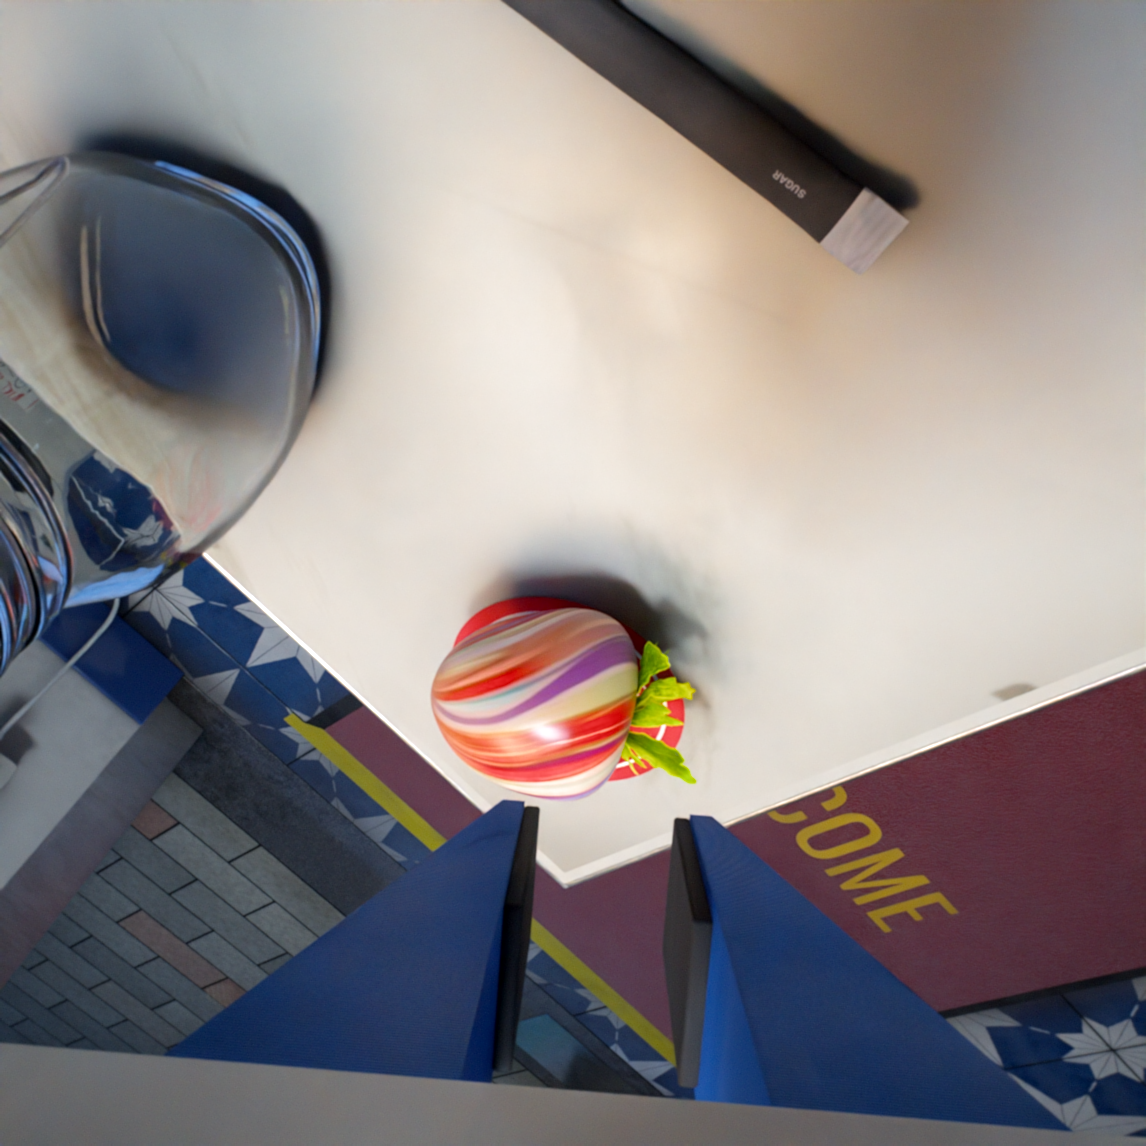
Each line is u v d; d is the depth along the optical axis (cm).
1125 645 22.3
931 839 131.0
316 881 177.1
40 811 135.1
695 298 20.6
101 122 22.2
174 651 153.3
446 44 19.3
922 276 19.2
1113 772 117.5
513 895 11.7
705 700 26.5
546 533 24.9
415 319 22.7
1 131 23.0
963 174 18.0
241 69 20.6
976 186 18.1
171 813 178.0
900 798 128.7
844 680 24.9
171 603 147.7
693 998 11.5
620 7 18.1
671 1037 172.3
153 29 20.7
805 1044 8.6
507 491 24.6
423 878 11.5
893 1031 8.9
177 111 21.5
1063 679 23.2
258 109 21.0
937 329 19.6
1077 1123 155.6
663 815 29.4
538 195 20.4
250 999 8.6
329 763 157.9
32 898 136.7
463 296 22.1
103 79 21.6
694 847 13.5
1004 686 23.7
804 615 24.2
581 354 22.0
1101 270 18.3
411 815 159.0
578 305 21.4
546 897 160.5
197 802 173.9
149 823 181.8
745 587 24.2
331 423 24.9
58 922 212.7
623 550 24.6
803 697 25.5
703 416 22.0
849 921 144.0
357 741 152.2
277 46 20.2
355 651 29.2
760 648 25.1
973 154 17.8
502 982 11.5
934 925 139.6
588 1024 178.2
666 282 20.6
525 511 24.8
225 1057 7.8
